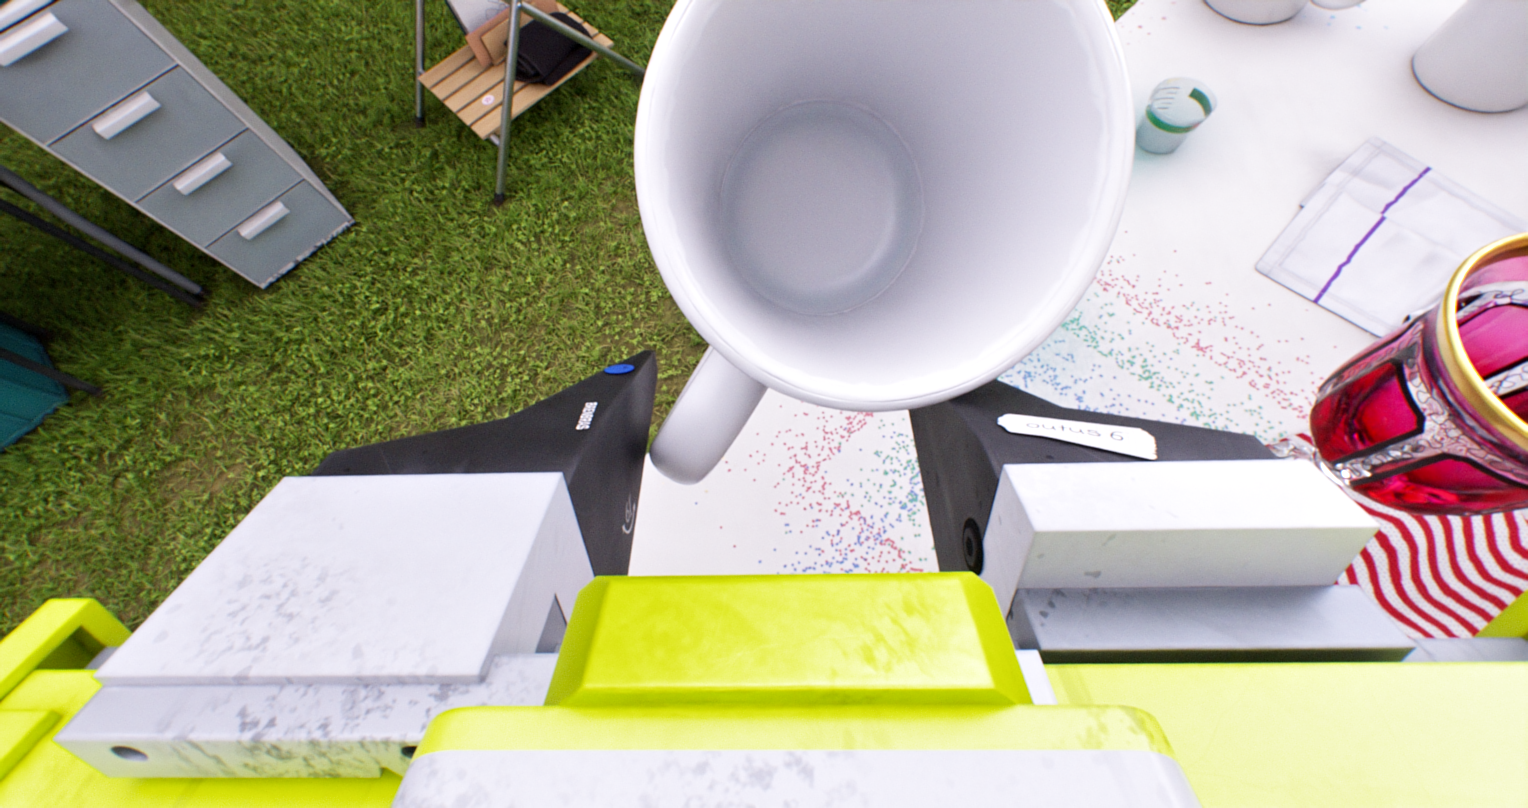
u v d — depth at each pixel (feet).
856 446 1.260
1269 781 0.180
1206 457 0.257
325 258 4.866
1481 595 1.001
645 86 0.282
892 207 0.574
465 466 0.271
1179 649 0.213
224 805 0.186
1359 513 0.217
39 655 0.228
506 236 4.726
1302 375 1.221
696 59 0.295
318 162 5.331
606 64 5.409
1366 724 0.192
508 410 4.181
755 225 0.577
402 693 0.181
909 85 0.440
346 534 0.228
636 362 0.413
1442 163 1.373
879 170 0.567
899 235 0.576
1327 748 0.187
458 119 5.249
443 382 4.318
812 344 0.393
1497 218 1.303
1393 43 1.516
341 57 5.831
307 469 4.182
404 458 0.277
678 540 1.223
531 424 0.308
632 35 5.547
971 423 0.290
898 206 0.572
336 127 5.452
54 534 4.160
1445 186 1.345
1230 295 1.303
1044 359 1.291
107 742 0.174
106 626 0.251
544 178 4.971
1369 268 1.289
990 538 0.263
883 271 0.581
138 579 3.960
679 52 0.279
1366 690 0.201
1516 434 0.485
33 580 4.066
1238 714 0.196
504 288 4.590
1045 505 0.226
